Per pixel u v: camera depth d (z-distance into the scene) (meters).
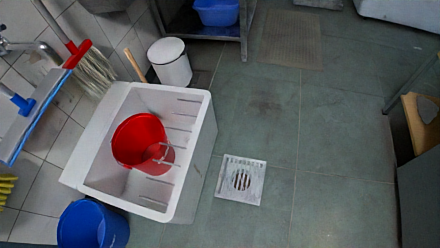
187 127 1.087
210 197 0.918
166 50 1.033
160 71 1.095
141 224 0.869
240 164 1.065
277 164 0.974
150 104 1.022
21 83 0.513
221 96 1.214
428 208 0.596
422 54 1.307
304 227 0.814
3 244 0.462
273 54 1.366
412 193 0.705
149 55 1.049
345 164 0.940
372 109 1.087
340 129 1.040
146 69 1.228
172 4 1.370
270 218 0.849
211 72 1.324
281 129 1.071
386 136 0.991
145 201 0.896
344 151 0.975
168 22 1.373
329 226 0.803
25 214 0.551
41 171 0.619
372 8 1.407
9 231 0.488
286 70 1.286
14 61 0.477
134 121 0.877
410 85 0.828
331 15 1.601
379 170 0.902
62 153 0.711
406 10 1.311
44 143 0.625
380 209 0.807
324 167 0.944
